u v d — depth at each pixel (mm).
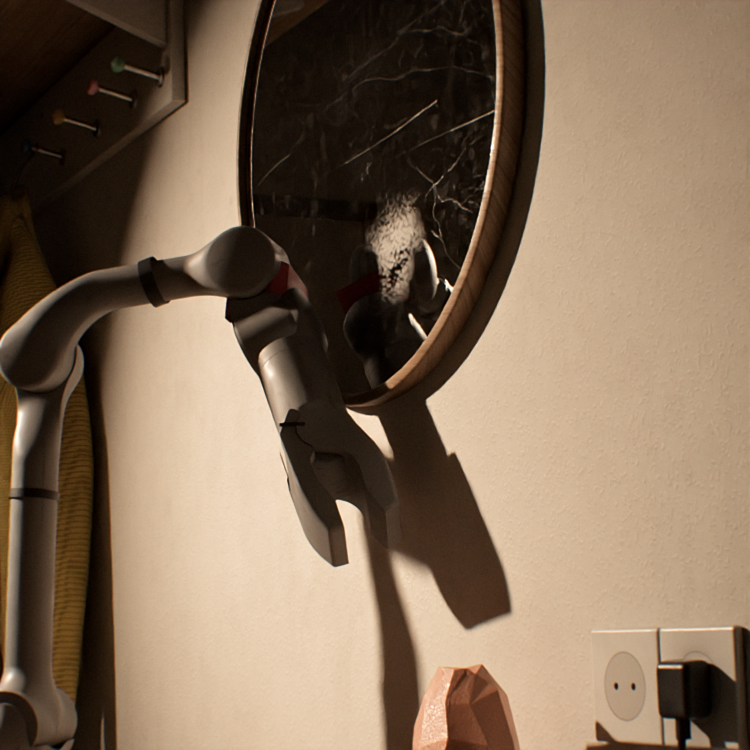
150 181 2141
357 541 1623
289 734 1746
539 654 1344
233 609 1879
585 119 1305
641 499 1233
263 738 1803
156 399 2102
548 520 1339
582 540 1297
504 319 1403
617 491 1259
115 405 2236
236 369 1886
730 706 1122
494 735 1245
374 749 1583
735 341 1144
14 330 1627
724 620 1145
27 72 2393
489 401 1420
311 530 1475
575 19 1319
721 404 1155
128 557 2181
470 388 1448
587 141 1302
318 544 1478
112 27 2227
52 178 2447
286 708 1754
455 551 1463
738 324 1141
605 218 1280
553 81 1345
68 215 2436
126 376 2200
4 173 2677
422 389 1520
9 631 1610
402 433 1550
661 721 1189
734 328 1145
